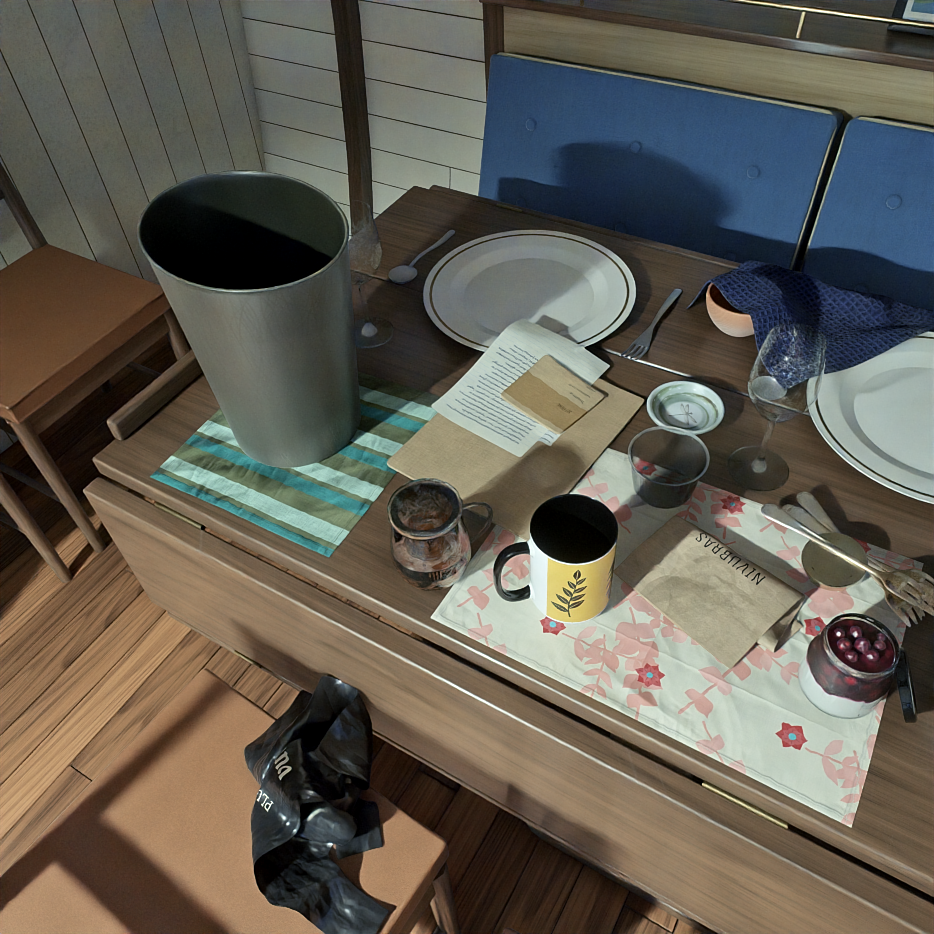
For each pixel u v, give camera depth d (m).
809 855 0.732
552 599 0.832
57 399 1.660
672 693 0.810
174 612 1.246
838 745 0.766
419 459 1.035
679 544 0.908
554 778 0.887
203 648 1.723
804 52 1.428
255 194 0.975
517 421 1.071
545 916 1.348
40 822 1.497
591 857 0.998
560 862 1.402
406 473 1.020
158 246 0.929
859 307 1.175
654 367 1.134
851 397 1.063
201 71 2.280
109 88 2.058
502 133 1.716
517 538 0.948
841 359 1.095
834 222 1.470
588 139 1.629
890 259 1.451
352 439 1.071
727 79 1.525
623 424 1.057
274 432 0.982
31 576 1.875
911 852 0.701
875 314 1.168
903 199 1.400
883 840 0.709
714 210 1.567
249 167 2.561
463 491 0.995
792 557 0.909
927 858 0.697
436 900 1.064
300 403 0.944
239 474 1.040
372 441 1.066
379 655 0.914
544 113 1.651
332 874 0.940
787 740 0.772
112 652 1.729
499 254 1.320
